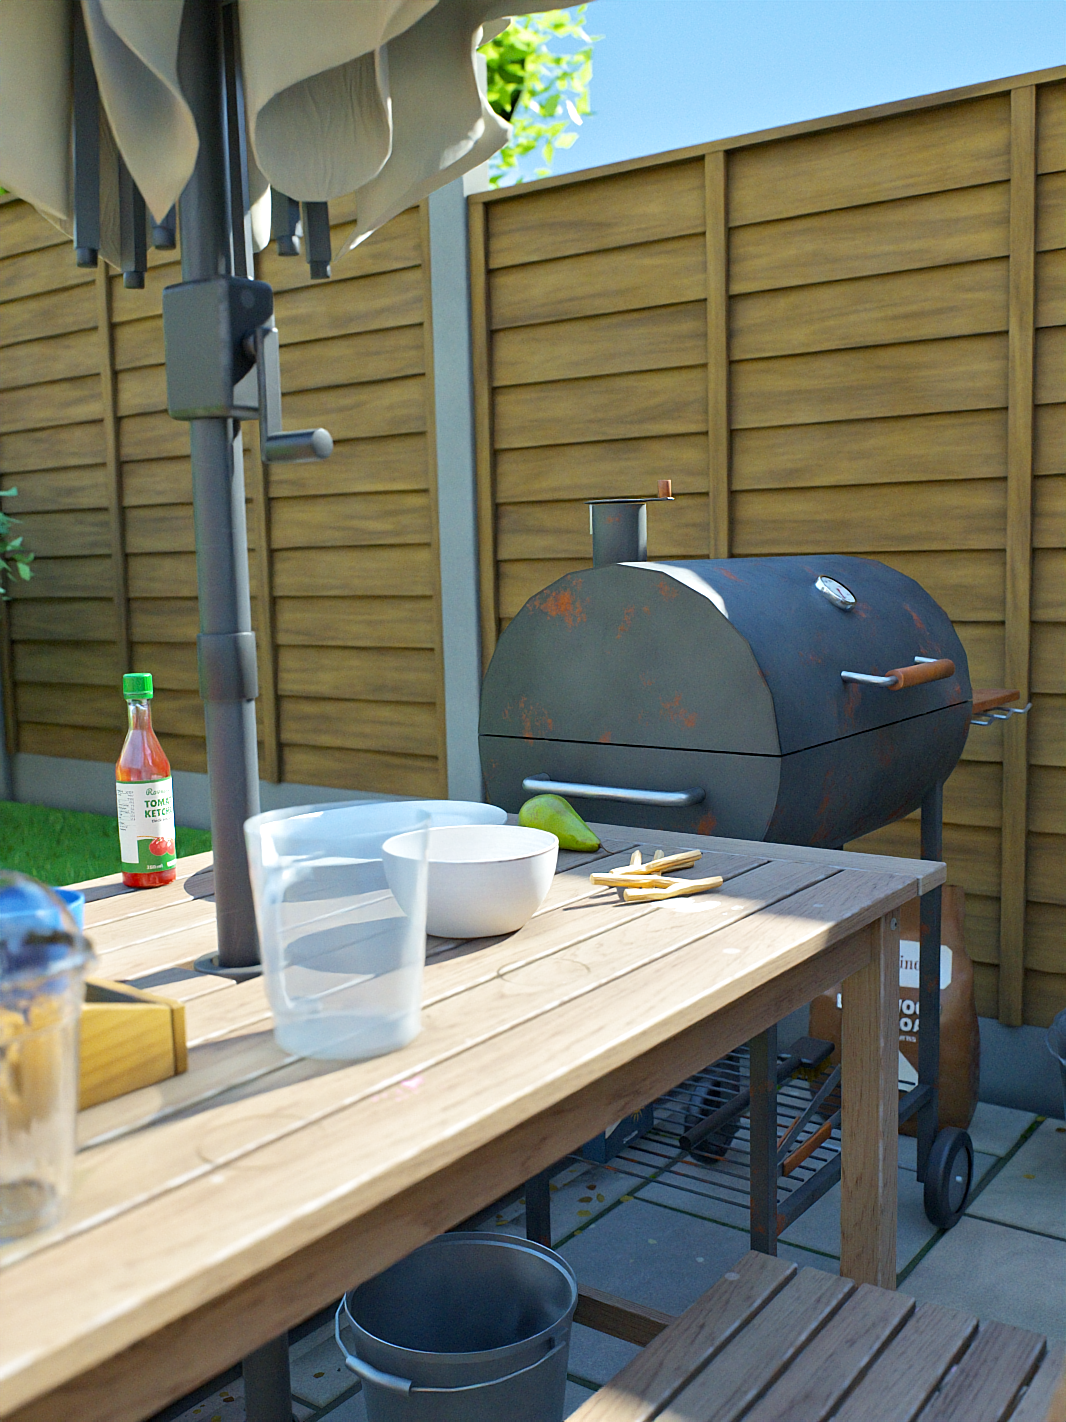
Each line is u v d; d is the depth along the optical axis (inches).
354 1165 28.31
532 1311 62.96
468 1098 31.67
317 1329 73.51
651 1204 86.70
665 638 63.34
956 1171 82.24
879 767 70.23
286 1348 44.49
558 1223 84.69
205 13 39.08
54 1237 25.58
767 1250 65.18
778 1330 40.74
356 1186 27.58
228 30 42.28
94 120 38.67
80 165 38.65
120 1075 32.12
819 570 74.71
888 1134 53.25
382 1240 30.50
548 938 44.63
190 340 39.76
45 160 38.16
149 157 35.57
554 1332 56.27
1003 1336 40.04
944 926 94.64
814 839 67.85
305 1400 67.50
